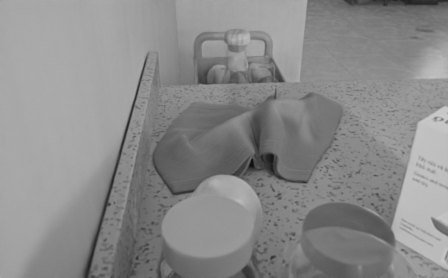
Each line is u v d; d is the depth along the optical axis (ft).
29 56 0.642
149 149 1.664
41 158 0.678
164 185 1.486
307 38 12.896
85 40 0.982
